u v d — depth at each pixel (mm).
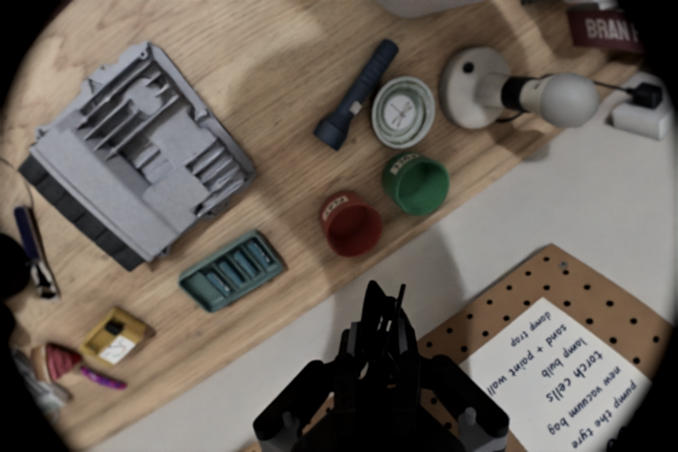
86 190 332
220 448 367
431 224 467
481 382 257
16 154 322
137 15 308
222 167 374
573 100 281
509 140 498
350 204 417
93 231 353
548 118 311
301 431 161
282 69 376
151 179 374
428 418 146
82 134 313
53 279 400
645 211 300
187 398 469
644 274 258
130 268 386
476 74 408
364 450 134
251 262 468
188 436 407
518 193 427
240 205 435
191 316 490
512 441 212
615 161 370
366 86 384
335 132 387
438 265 411
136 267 390
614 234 305
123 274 429
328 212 433
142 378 517
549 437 199
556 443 194
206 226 434
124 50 319
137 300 452
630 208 314
